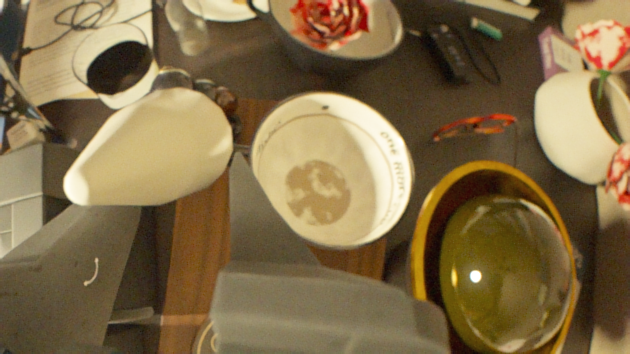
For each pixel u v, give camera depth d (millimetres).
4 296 70
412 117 247
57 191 244
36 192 238
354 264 299
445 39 182
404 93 242
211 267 350
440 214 197
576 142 115
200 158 69
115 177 53
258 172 261
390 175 222
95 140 56
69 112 382
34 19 361
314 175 288
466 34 175
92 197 52
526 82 157
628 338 127
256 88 303
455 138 232
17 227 249
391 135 195
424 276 221
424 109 238
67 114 383
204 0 287
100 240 94
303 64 241
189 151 64
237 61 301
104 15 330
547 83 117
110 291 105
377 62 193
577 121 101
